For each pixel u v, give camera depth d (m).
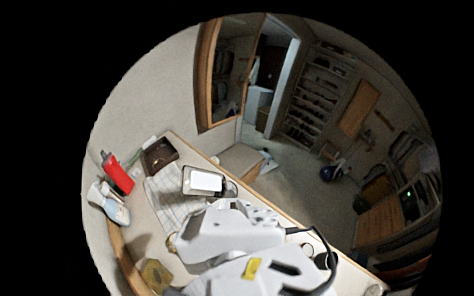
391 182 1.095
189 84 0.375
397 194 0.759
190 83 0.374
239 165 1.012
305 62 0.853
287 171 1.747
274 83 2.429
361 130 1.359
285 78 1.042
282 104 1.528
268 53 1.553
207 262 0.052
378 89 0.522
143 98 0.192
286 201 1.466
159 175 0.325
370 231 1.034
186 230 0.056
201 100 0.515
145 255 0.188
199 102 0.536
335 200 1.673
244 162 1.043
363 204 1.485
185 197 0.323
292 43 0.478
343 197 1.760
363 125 1.262
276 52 1.448
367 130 1.240
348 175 2.166
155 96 0.253
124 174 0.203
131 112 0.179
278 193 1.503
